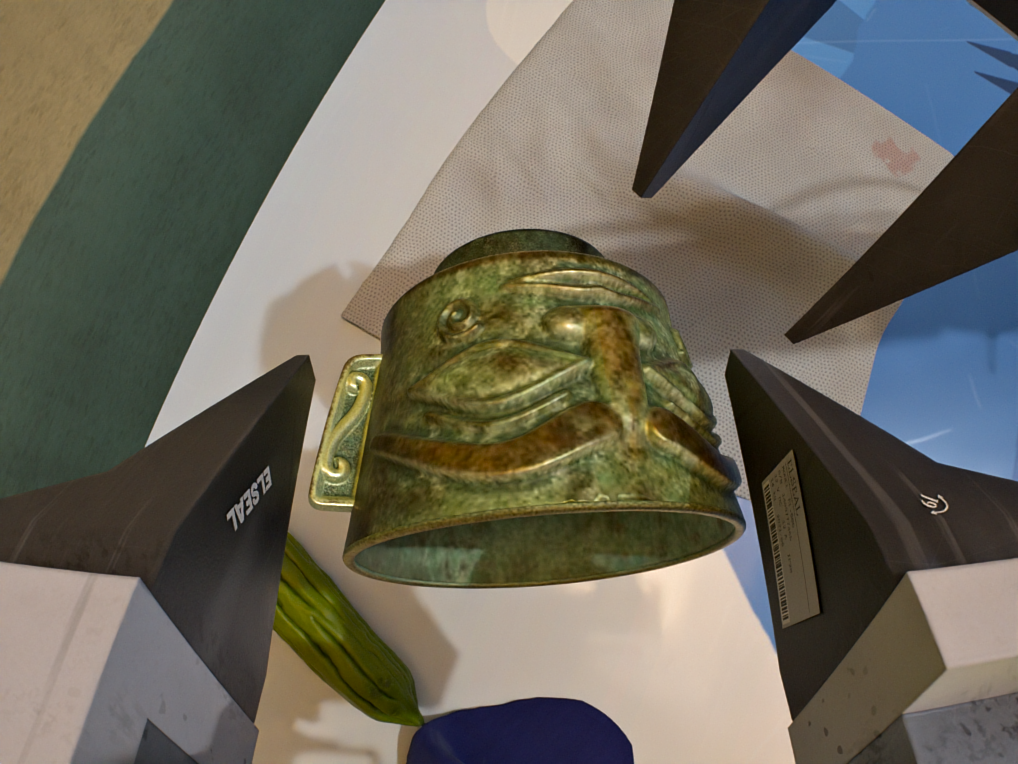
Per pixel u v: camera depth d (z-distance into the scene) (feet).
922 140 1.139
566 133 1.190
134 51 0.999
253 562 0.288
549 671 0.954
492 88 1.239
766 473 0.315
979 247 0.265
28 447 1.060
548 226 1.142
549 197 1.158
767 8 0.288
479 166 1.168
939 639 0.165
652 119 0.359
